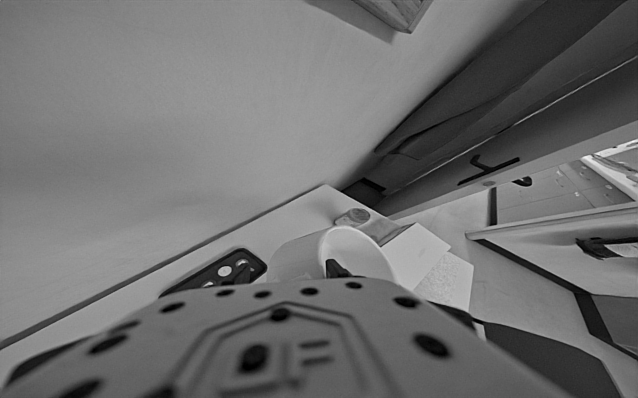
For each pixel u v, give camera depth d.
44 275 0.172
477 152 0.801
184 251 0.363
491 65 0.371
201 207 0.249
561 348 0.370
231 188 0.255
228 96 0.131
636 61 0.534
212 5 0.085
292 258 0.145
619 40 0.578
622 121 0.268
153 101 0.104
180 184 0.181
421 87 0.402
